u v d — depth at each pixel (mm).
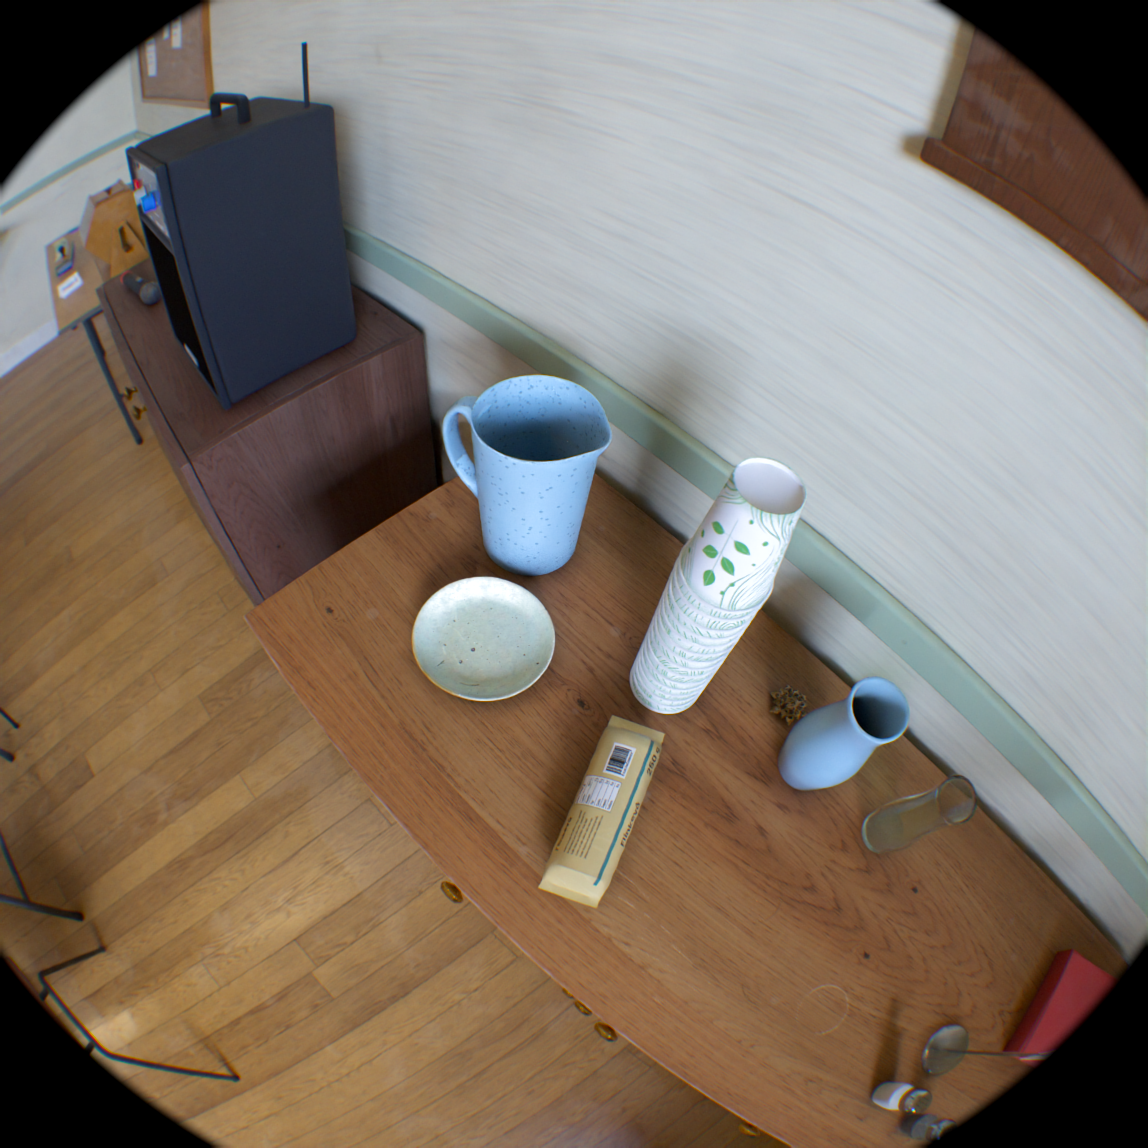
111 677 1430
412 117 675
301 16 642
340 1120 873
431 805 592
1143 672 381
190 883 1167
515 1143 897
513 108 559
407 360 988
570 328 747
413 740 629
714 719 670
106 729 1344
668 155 483
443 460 1268
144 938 1049
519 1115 948
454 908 1242
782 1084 432
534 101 534
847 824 607
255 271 704
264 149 567
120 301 1042
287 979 1079
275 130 555
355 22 590
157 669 1468
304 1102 886
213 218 593
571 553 761
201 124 592
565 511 655
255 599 1102
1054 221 255
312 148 616
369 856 1287
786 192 429
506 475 597
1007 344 365
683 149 467
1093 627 417
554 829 591
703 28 352
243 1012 1002
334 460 1026
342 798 1357
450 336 964
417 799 594
